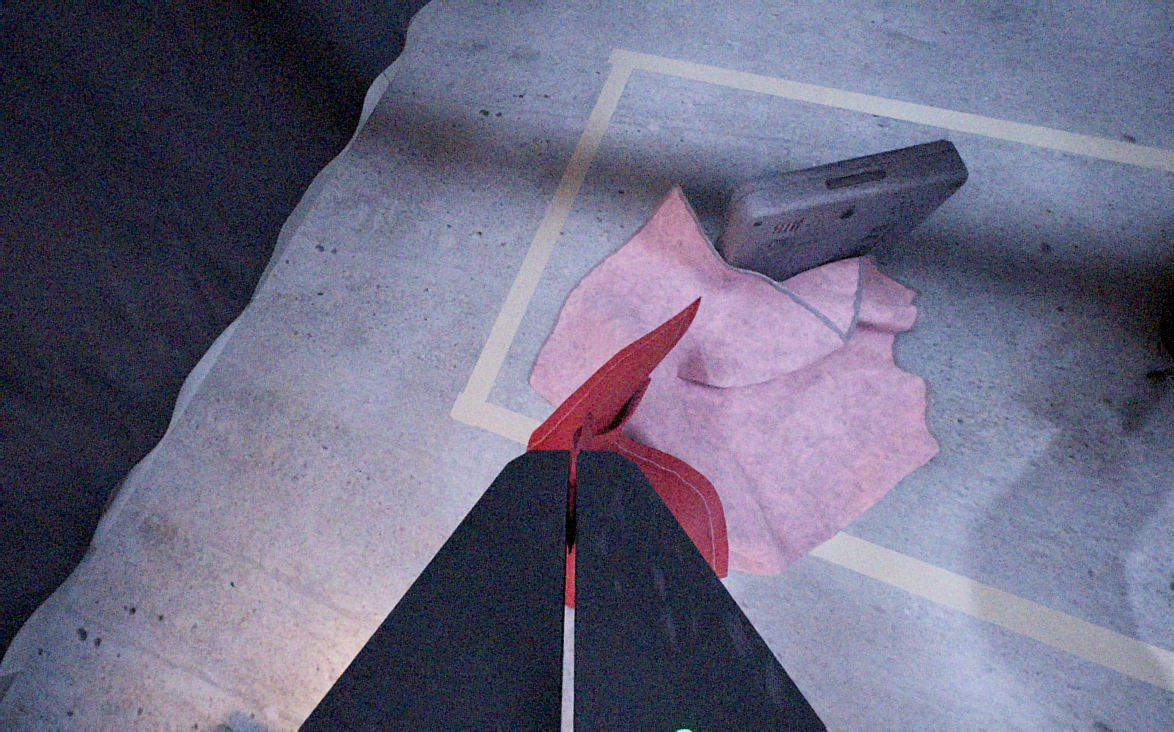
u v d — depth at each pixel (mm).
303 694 276
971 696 234
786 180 232
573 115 397
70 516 314
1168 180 308
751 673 59
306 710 273
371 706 54
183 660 291
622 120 388
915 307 267
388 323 353
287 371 351
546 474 95
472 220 374
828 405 276
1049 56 353
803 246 270
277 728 272
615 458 101
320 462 323
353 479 316
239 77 325
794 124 363
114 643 301
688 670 59
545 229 362
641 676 58
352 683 57
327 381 343
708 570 74
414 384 333
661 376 248
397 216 386
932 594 250
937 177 223
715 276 300
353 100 420
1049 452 265
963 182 228
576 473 98
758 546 233
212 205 335
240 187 355
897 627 248
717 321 310
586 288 337
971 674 237
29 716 293
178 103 300
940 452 273
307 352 354
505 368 328
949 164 223
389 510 305
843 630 250
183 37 289
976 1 379
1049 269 300
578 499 88
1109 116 330
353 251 380
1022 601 244
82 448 302
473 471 306
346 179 408
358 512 308
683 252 319
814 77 376
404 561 293
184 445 342
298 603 294
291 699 276
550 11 444
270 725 273
